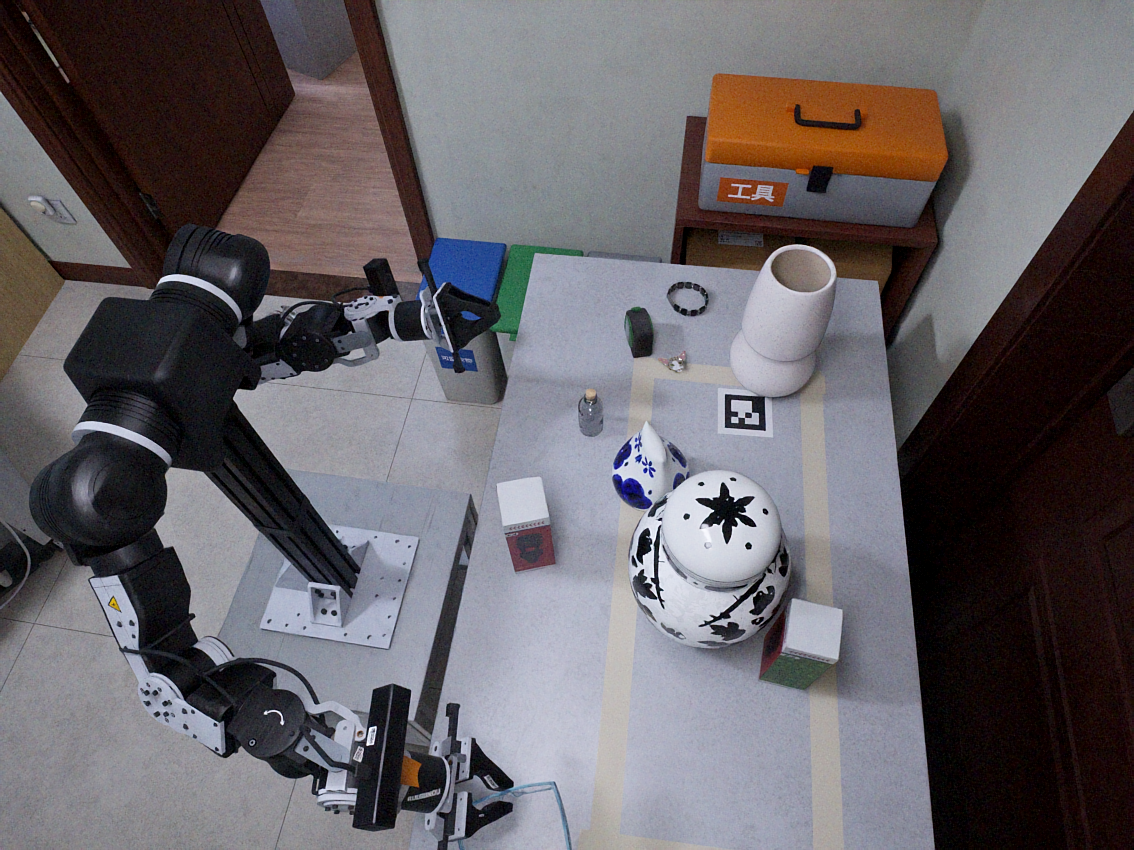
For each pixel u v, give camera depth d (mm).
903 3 1369
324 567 1259
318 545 1225
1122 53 893
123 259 2378
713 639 873
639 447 1039
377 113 1740
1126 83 880
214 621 1873
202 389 808
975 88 1350
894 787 916
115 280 2462
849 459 1157
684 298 1334
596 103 1650
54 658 1831
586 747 950
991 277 1204
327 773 711
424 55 1608
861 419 1194
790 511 1114
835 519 1105
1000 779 1305
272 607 1393
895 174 1324
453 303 1002
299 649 1361
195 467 847
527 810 914
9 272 2269
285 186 2711
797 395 1221
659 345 1280
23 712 1764
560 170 1824
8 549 1850
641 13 1461
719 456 1165
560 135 1736
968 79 1388
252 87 2694
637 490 1047
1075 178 976
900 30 1412
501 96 1669
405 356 2293
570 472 1157
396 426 2162
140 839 1618
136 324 774
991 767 1342
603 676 996
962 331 1299
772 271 1108
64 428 2187
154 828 1629
